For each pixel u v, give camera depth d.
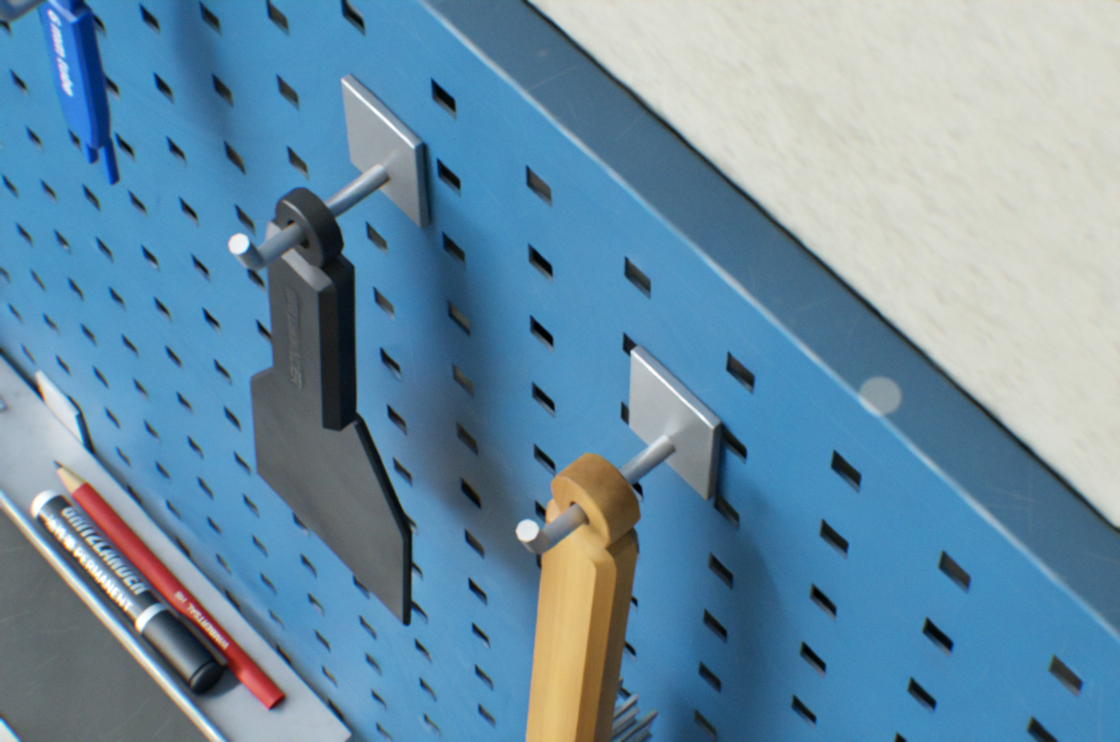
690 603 0.872
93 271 1.194
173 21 0.914
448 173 0.868
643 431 0.804
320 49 0.826
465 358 0.894
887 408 0.686
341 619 1.228
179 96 0.956
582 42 0.738
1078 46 0.560
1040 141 0.594
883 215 0.668
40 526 1.386
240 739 1.332
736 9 0.662
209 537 1.330
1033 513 0.672
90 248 1.174
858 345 0.694
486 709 1.134
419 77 0.781
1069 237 0.608
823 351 0.693
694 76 0.700
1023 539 0.669
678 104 0.717
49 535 1.383
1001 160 0.611
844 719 0.831
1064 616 0.671
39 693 1.722
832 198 0.683
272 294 0.861
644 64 0.717
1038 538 0.669
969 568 0.700
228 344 1.098
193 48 0.915
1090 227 0.599
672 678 0.930
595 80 0.732
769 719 0.881
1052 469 0.680
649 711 0.922
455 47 0.745
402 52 0.779
